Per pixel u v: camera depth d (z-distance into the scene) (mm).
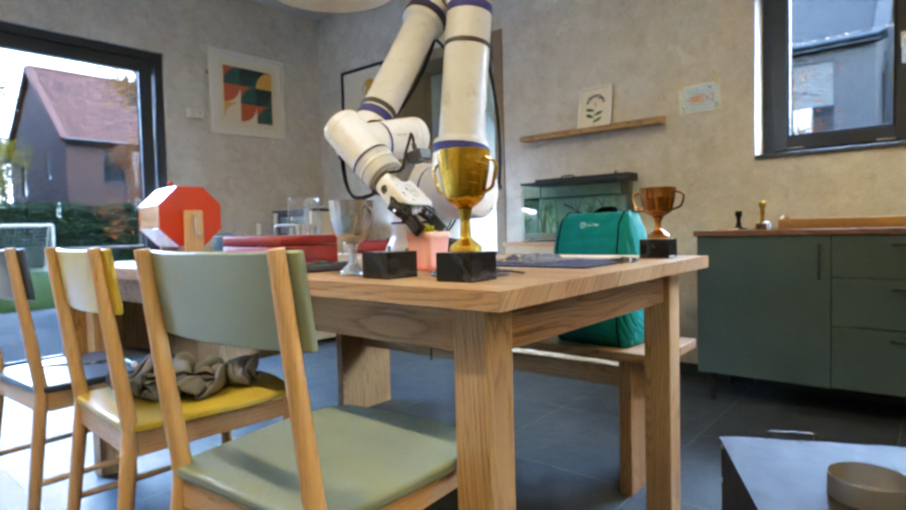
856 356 2310
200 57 4338
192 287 842
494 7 3893
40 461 1501
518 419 2518
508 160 3883
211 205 1992
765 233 2490
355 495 840
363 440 1061
